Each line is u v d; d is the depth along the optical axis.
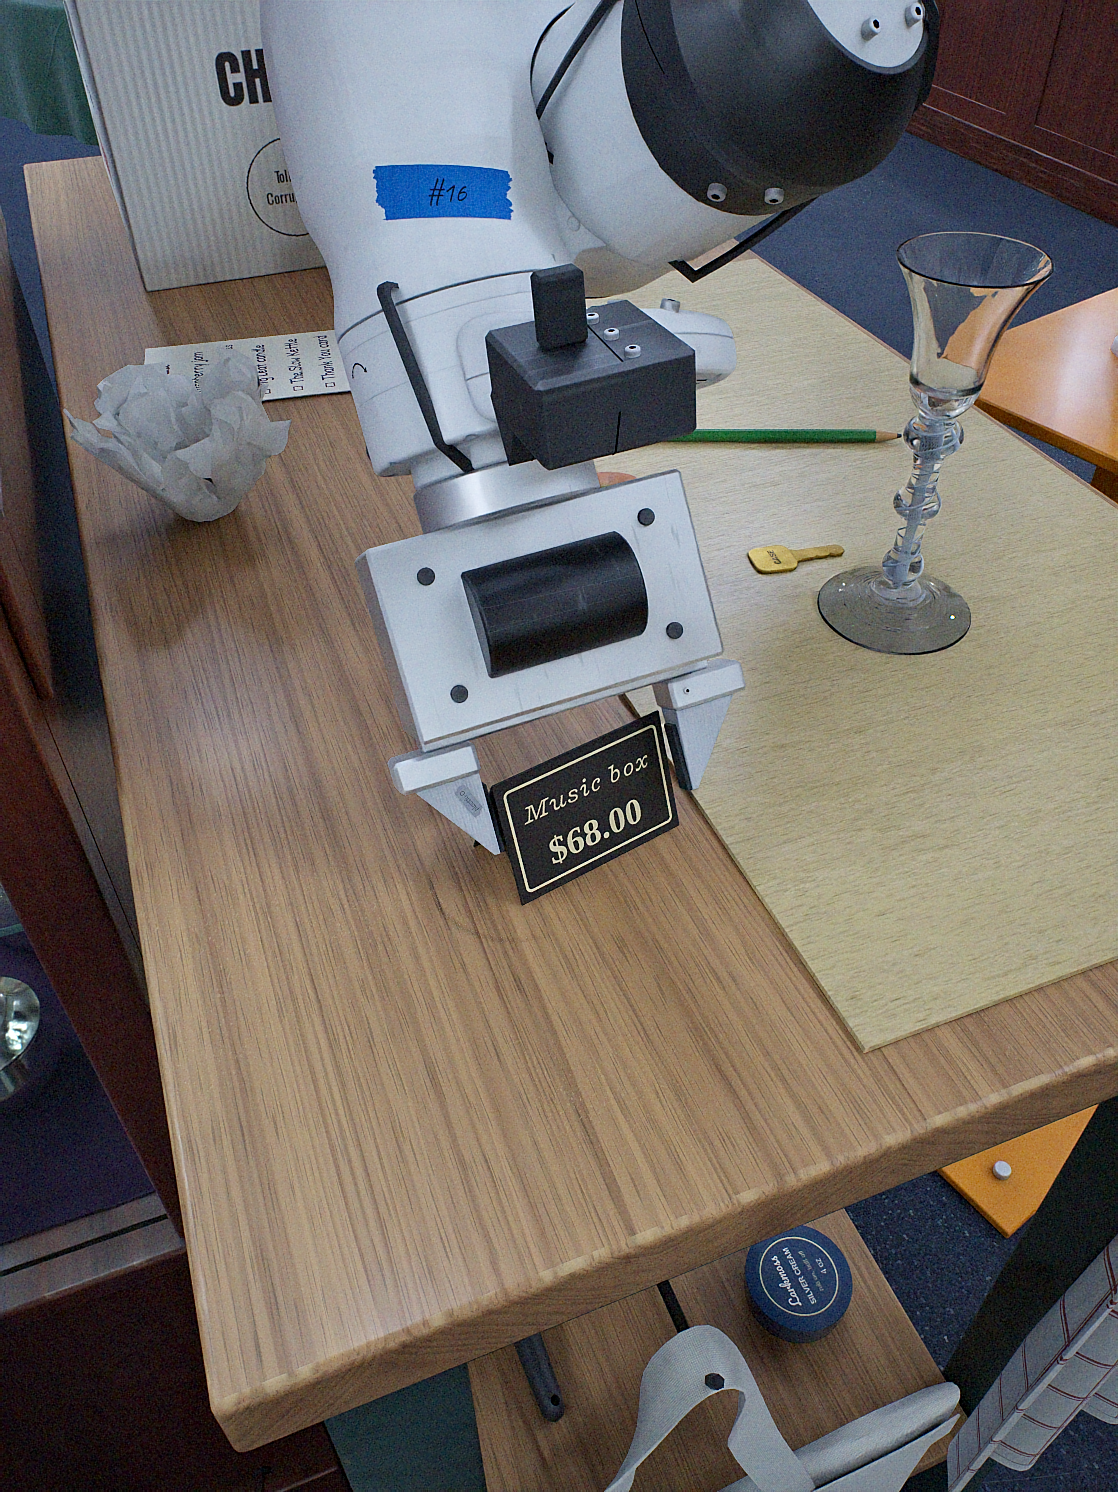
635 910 0.434
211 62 0.808
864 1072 0.382
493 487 0.385
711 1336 0.414
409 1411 0.435
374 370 0.381
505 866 0.451
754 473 0.669
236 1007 0.403
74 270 0.924
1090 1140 0.682
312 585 0.594
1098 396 0.908
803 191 0.366
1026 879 0.439
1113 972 0.411
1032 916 0.426
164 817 0.472
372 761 0.496
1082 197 3.667
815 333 0.814
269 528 0.635
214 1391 0.313
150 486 0.592
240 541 0.626
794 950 0.420
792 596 0.578
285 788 0.484
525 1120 0.371
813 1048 0.389
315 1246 0.341
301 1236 0.343
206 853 0.457
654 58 0.345
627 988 0.408
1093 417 0.882
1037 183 3.825
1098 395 0.909
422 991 0.408
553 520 0.399
